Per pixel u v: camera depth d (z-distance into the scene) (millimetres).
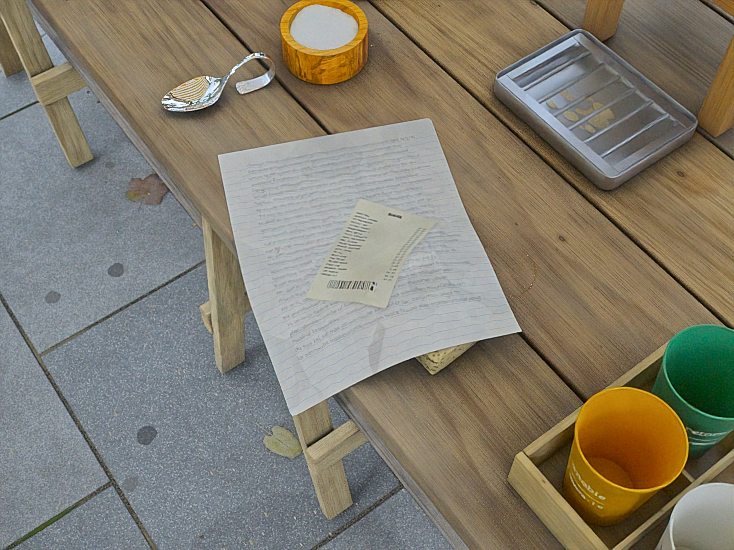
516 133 914
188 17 1004
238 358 1645
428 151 897
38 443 1603
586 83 947
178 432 1615
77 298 1769
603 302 802
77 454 1592
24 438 1608
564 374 763
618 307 799
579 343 779
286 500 1547
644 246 836
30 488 1558
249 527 1522
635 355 773
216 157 893
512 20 1002
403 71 958
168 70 958
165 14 1006
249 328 1732
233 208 857
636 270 820
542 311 796
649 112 924
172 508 1539
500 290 779
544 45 980
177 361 1693
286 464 1583
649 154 894
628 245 835
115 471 1575
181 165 887
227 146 900
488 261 801
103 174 1940
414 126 915
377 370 746
